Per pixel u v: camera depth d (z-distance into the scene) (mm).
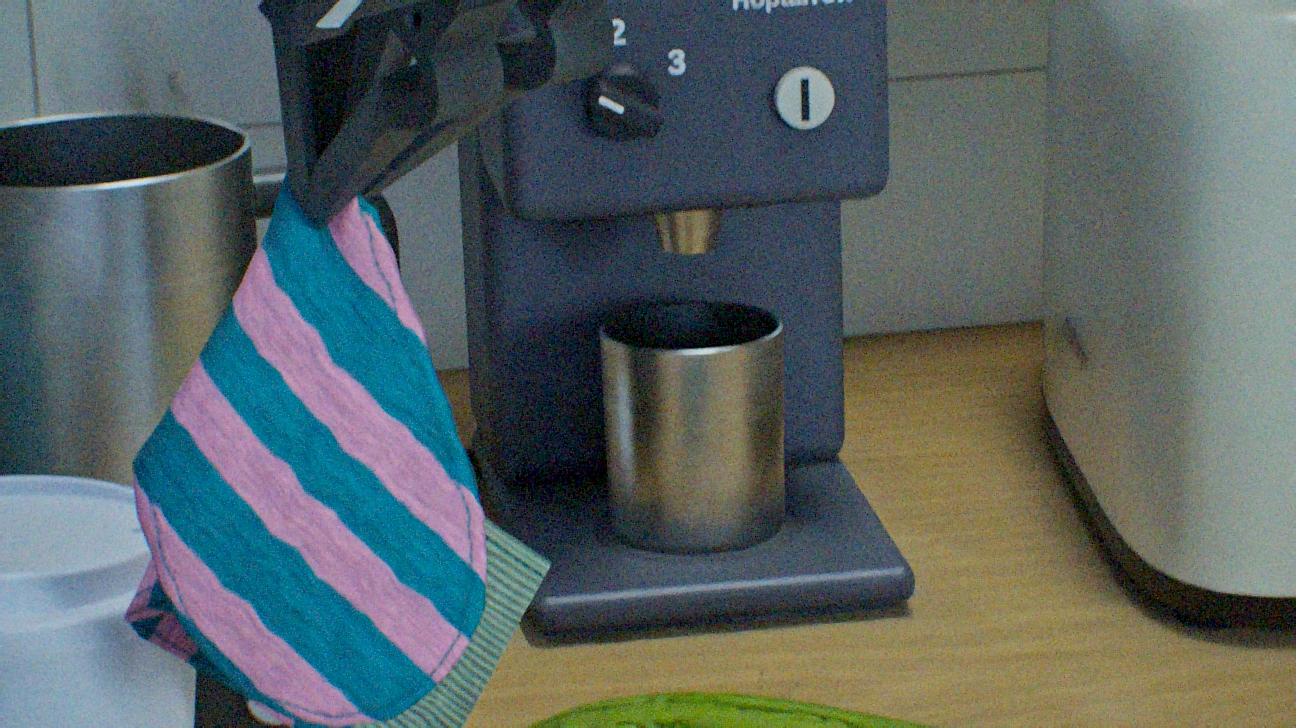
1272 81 1084
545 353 1229
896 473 1295
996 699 1094
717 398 1159
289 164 799
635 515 1178
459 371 1431
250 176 1078
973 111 1438
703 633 1154
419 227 1414
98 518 914
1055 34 1262
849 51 1134
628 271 1226
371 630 818
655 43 1124
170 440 813
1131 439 1154
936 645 1137
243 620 820
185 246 1050
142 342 1050
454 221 1415
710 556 1172
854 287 1449
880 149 1145
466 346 1430
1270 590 1119
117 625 866
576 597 1144
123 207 1038
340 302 805
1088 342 1212
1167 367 1124
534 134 1126
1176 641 1133
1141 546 1154
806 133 1139
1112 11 1165
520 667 1132
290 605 818
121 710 878
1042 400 1321
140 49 1378
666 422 1162
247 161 1074
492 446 1241
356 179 780
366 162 770
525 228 1217
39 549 894
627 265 1225
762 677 1117
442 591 816
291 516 813
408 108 745
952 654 1129
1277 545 1115
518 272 1220
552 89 1123
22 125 1115
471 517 813
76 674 868
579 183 1133
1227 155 1091
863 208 1441
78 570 867
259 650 822
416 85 743
